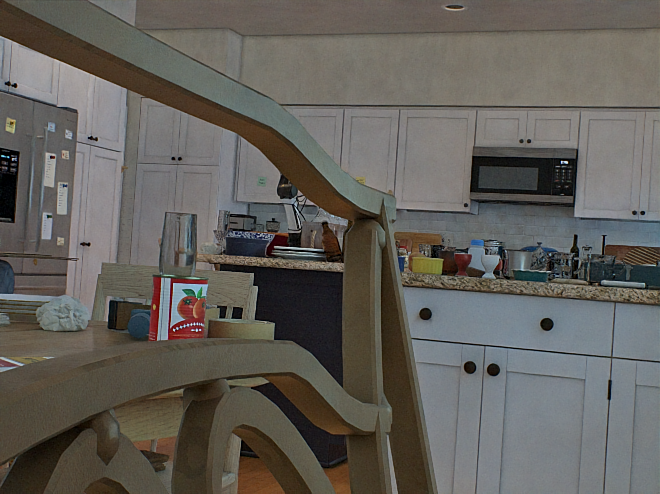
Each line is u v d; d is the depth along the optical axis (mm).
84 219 6741
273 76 8125
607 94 7207
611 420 2542
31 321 1902
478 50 7546
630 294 2514
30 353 1370
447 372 2700
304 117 8046
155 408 1261
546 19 7063
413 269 2757
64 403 196
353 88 7881
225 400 281
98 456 213
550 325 2572
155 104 8204
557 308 2598
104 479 217
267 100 369
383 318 434
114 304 1816
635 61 7150
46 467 193
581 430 2574
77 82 6589
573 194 7229
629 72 7161
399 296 436
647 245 7394
